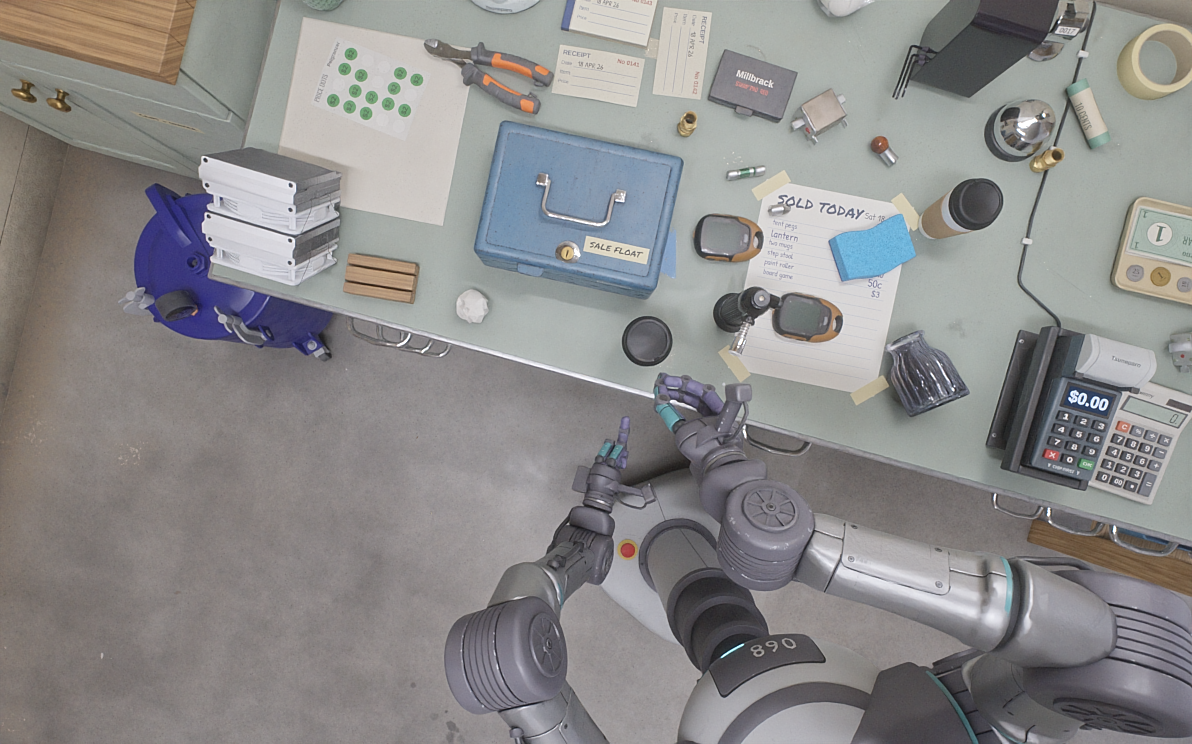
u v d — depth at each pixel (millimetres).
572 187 797
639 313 887
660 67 876
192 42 845
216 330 1275
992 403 882
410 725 1683
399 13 882
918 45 871
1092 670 363
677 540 1279
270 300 1280
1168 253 864
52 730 1701
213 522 1678
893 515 1646
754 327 885
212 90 908
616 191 788
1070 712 391
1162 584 1260
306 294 895
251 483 1673
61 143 1635
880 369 883
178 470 1676
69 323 1670
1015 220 875
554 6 878
